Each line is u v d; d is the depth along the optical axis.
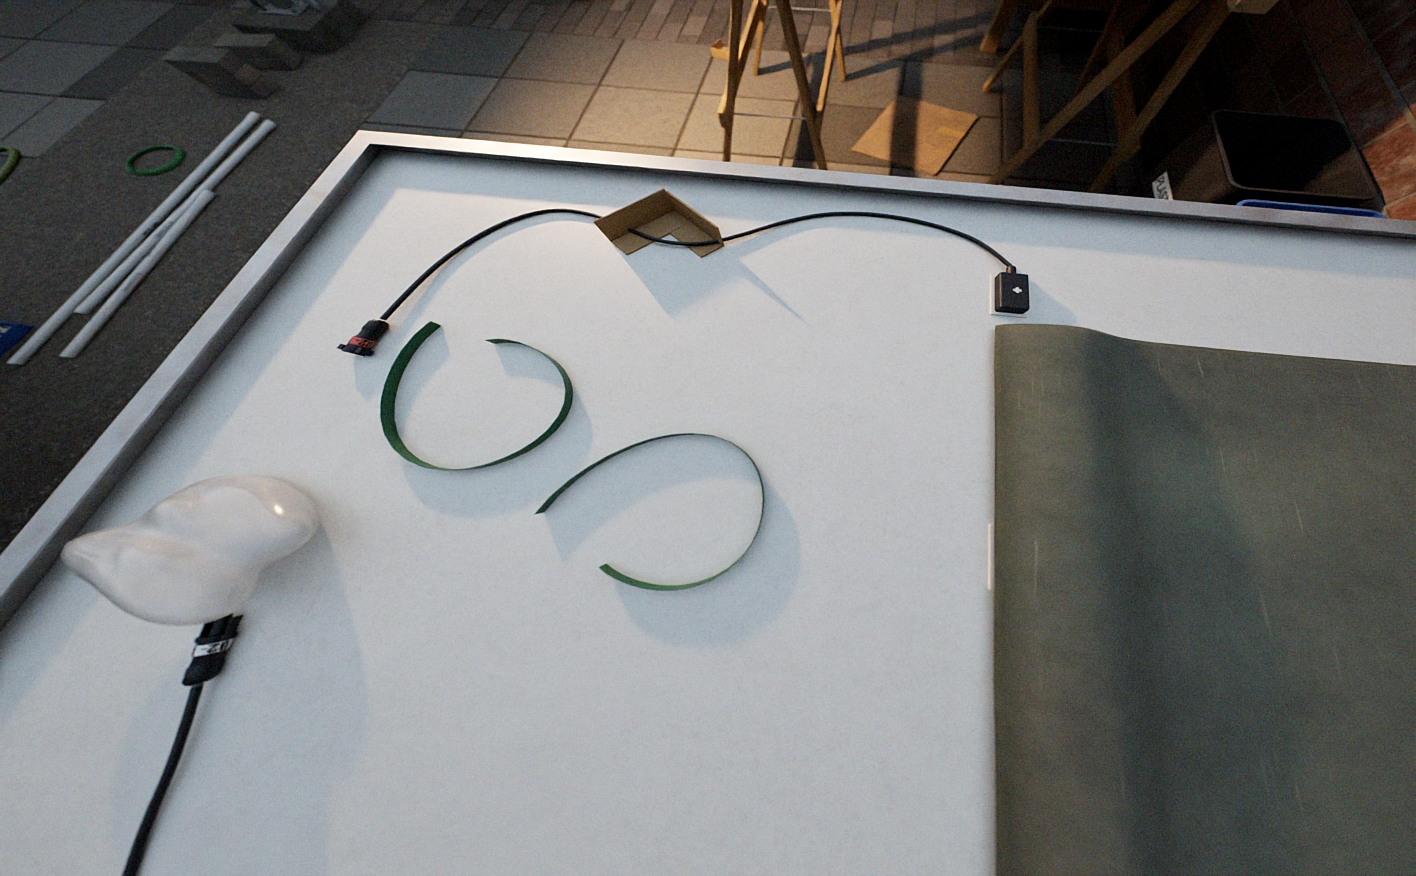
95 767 0.283
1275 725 0.295
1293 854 0.268
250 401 0.384
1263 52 1.142
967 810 0.281
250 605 0.321
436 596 0.325
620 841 0.273
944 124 1.600
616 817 0.277
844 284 0.441
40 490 1.053
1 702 0.296
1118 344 0.402
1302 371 0.403
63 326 1.229
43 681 0.301
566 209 0.468
